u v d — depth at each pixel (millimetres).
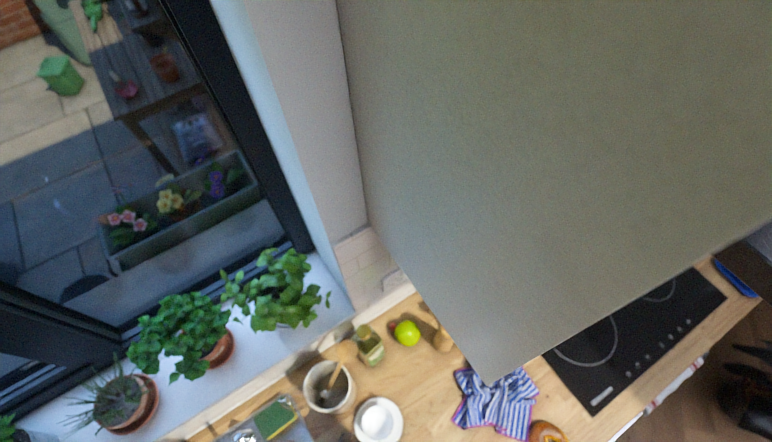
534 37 178
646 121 152
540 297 296
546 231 247
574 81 172
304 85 398
